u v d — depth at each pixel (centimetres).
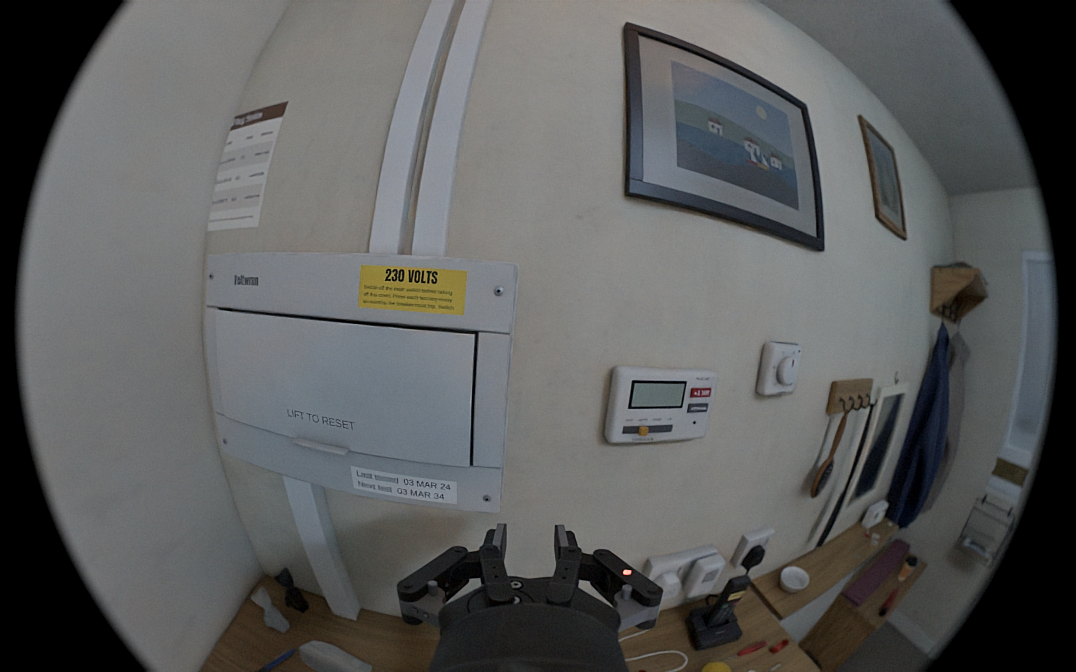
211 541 26.4
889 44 21.9
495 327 28.7
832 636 46.7
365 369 27.2
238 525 35.2
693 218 39.9
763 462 45.6
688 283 40.6
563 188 37.9
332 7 30.1
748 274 41.6
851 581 59.4
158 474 19.4
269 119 31.7
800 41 39.3
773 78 39.4
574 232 38.5
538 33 35.1
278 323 25.8
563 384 40.1
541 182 37.5
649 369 38.9
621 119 37.7
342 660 25.9
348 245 35.7
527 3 34.2
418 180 35.9
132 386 17.4
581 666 5.4
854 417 48.9
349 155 34.5
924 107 29.7
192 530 22.9
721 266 41.0
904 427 55.6
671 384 38.4
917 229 49.0
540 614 7.9
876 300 46.8
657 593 11.1
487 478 30.0
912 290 49.8
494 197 37.1
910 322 50.6
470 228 37.2
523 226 37.8
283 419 26.6
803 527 50.7
